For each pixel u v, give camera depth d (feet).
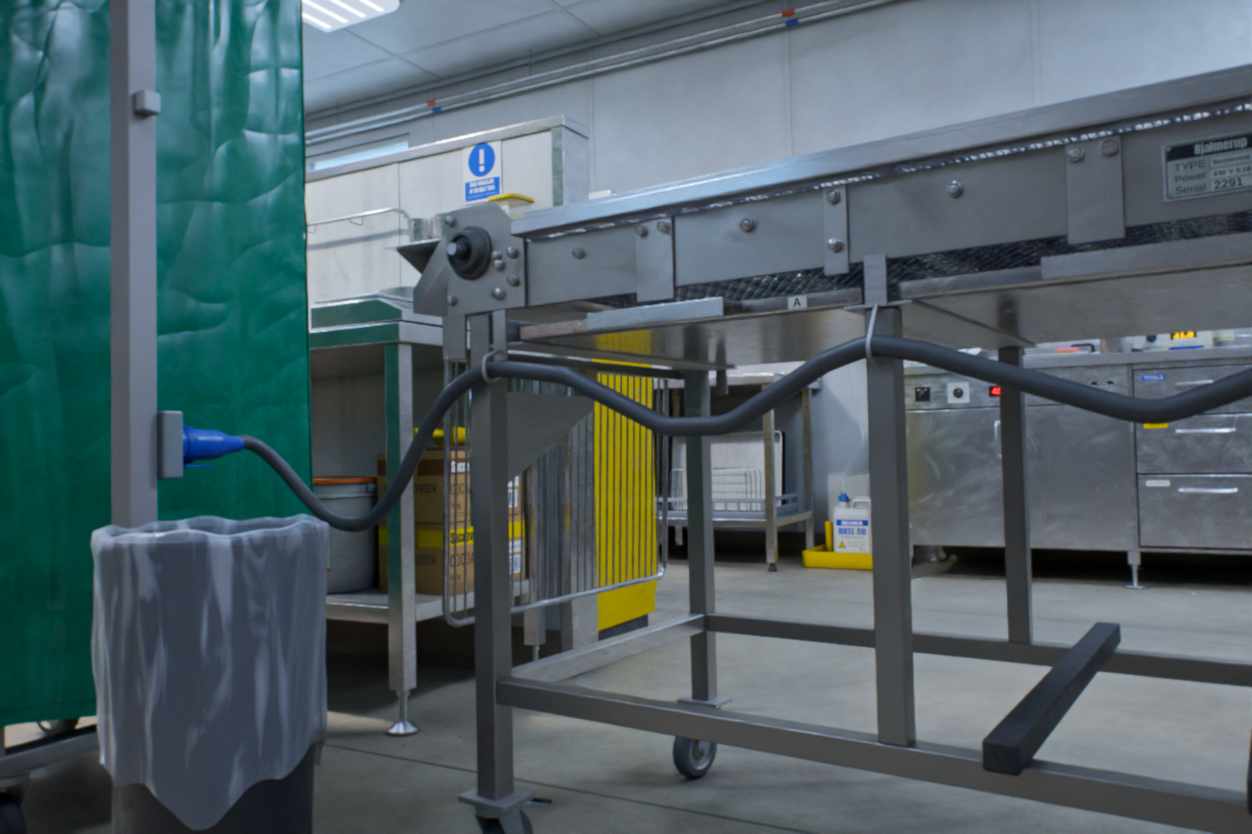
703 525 5.539
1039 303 3.201
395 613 6.467
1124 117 2.632
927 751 3.005
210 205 5.112
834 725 6.428
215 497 5.047
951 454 12.969
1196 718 6.403
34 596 4.229
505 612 4.105
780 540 16.498
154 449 4.095
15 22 4.288
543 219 3.808
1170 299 3.175
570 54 18.835
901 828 4.696
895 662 3.065
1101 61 14.236
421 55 19.033
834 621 10.159
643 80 18.023
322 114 22.002
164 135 4.940
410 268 8.897
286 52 5.654
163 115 4.940
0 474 4.146
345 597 6.997
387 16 17.296
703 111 17.402
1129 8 14.069
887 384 3.095
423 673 8.200
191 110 5.053
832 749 3.181
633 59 17.903
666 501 5.764
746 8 17.032
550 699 3.869
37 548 4.249
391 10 16.452
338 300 6.825
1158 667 4.219
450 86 20.300
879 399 3.109
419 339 6.517
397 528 6.473
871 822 4.778
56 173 4.413
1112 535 12.003
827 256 3.196
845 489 15.986
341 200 9.347
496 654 4.048
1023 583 4.545
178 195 4.980
